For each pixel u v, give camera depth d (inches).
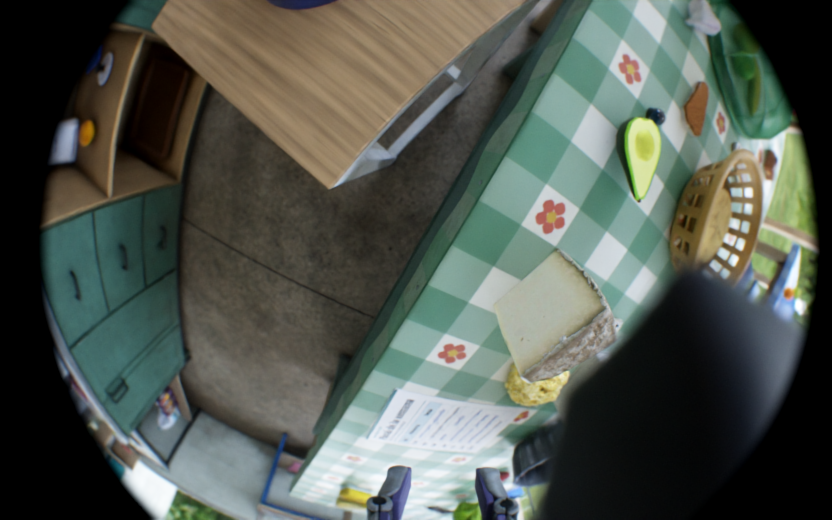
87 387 12.14
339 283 44.84
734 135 9.43
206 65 7.63
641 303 13.82
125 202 20.02
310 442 67.97
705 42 7.08
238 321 47.45
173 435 47.36
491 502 2.95
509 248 11.69
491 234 11.39
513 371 14.37
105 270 18.38
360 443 17.92
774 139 9.06
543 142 9.95
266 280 43.96
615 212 11.29
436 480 22.40
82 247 13.29
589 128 9.72
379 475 21.27
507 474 22.28
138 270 26.24
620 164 10.37
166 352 38.45
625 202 11.11
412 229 41.87
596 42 8.12
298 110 9.14
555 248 11.83
